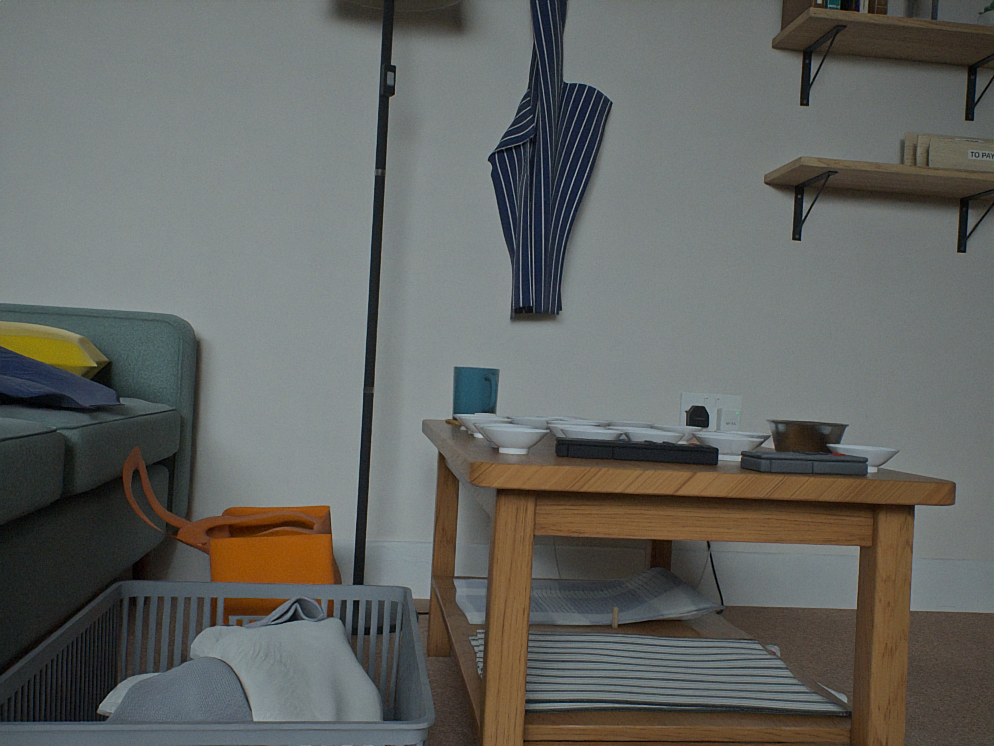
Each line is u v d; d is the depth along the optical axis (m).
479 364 2.198
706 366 2.272
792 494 0.943
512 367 2.208
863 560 1.026
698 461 1.021
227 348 2.122
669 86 2.255
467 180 2.192
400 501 2.175
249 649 0.943
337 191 2.152
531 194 2.186
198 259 2.112
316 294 2.147
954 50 2.252
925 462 2.348
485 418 1.338
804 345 2.304
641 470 0.923
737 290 2.281
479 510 2.200
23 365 1.453
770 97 2.289
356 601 1.944
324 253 2.149
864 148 2.322
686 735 1.014
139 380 1.906
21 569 1.108
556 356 2.222
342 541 2.145
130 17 2.090
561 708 1.038
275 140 2.133
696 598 1.447
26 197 2.064
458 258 2.190
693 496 0.982
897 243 2.335
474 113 2.193
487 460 0.929
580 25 2.225
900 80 2.333
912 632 2.107
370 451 1.953
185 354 1.944
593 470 0.916
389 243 2.169
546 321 2.219
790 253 2.298
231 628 1.094
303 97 2.141
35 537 1.150
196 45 2.109
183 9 2.105
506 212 2.199
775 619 2.153
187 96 2.107
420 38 2.175
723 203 2.275
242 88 2.123
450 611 1.455
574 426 1.233
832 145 2.311
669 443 1.027
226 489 2.123
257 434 2.131
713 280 2.273
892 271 2.334
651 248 2.252
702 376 2.270
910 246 2.339
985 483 2.370
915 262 2.341
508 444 1.024
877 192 2.327
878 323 2.330
